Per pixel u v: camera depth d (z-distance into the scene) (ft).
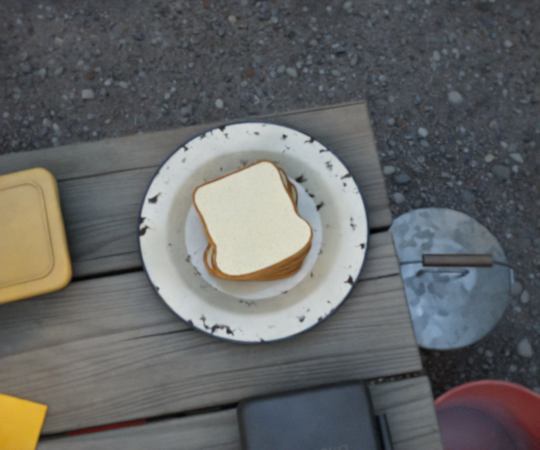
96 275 2.758
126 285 2.702
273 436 2.419
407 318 2.676
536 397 4.109
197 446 2.549
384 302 2.691
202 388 2.603
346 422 2.436
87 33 5.711
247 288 2.695
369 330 2.663
